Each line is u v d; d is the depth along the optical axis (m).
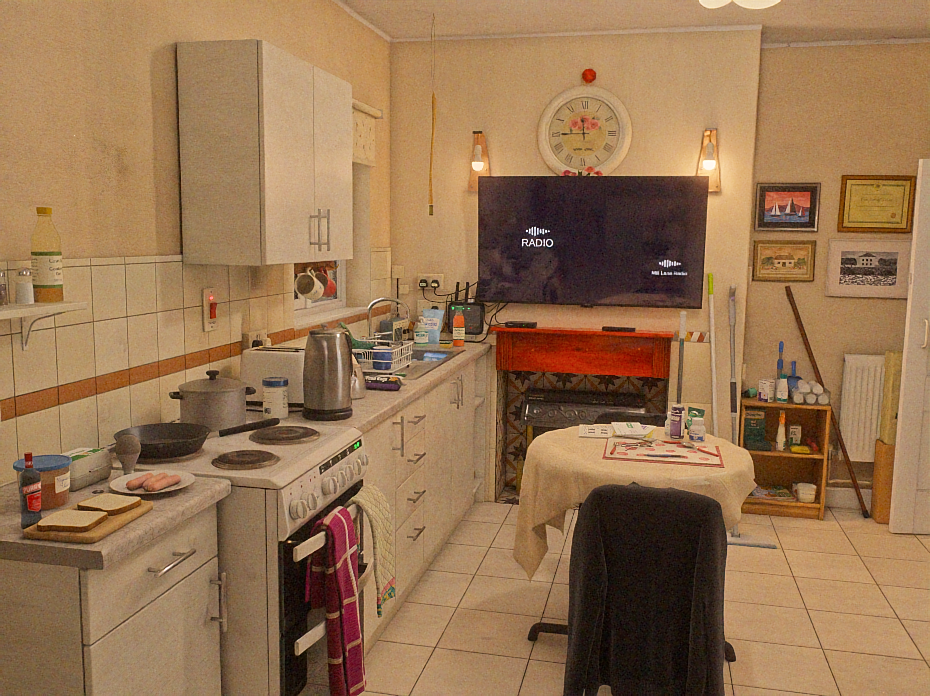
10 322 2.021
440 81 4.695
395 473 3.183
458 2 3.962
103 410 2.375
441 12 4.144
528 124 4.616
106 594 1.687
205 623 2.075
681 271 4.437
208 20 2.848
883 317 4.751
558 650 3.173
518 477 5.032
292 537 2.159
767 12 4.066
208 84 2.646
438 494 3.852
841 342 4.817
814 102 4.694
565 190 4.484
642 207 4.413
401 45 4.719
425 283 4.790
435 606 3.535
